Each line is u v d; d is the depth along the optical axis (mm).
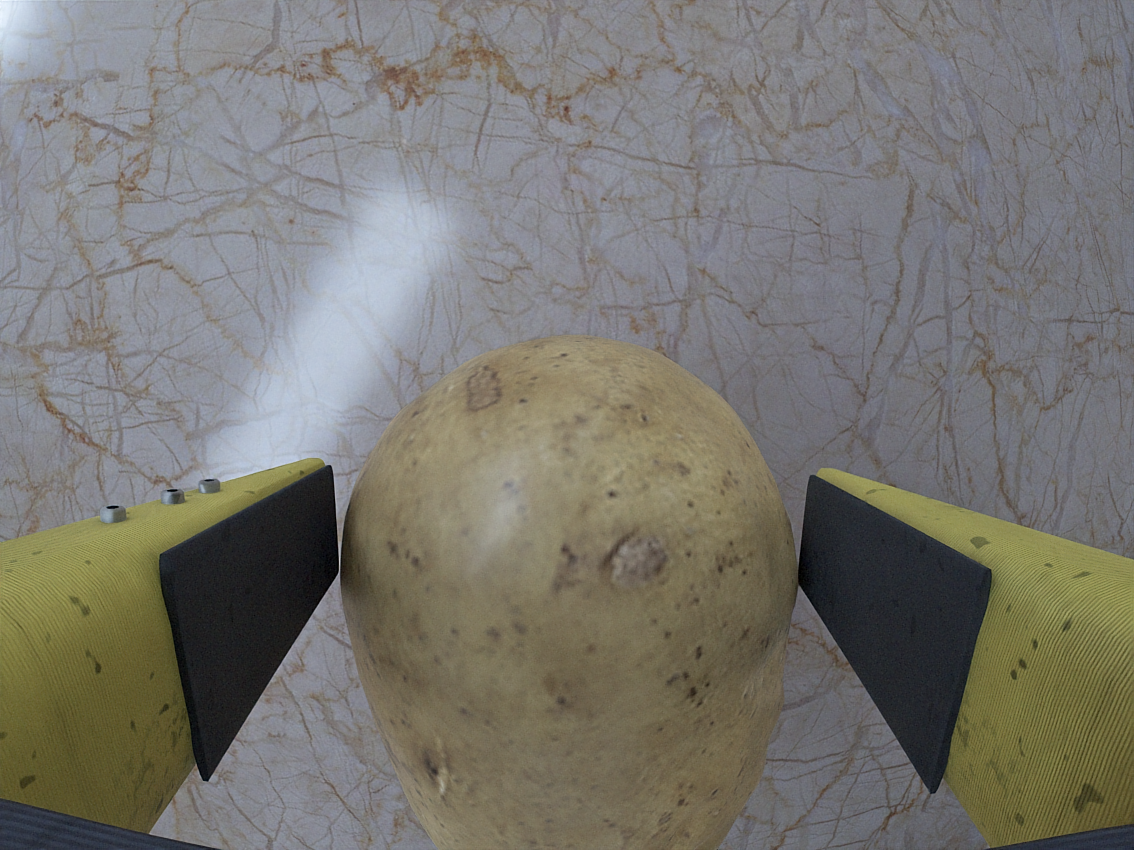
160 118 131
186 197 133
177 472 138
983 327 152
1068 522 160
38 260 131
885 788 161
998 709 51
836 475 95
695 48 141
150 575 55
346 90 135
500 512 76
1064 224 153
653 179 142
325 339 139
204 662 60
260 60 132
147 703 51
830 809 160
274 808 146
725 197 144
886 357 150
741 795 96
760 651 84
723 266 145
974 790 52
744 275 146
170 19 129
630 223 143
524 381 87
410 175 138
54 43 127
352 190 137
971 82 147
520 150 139
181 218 134
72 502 136
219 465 139
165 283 135
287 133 134
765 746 99
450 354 142
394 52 135
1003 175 150
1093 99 151
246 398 138
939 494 155
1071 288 154
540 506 76
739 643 81
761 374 148
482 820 84
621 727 76
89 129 130
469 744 79
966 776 54
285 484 87
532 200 140
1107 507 161
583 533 75
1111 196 154
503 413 83
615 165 141
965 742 55
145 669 51
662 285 144
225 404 138
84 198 131
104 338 134
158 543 58
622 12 138
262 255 136
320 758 146
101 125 130
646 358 95
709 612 77
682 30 140
